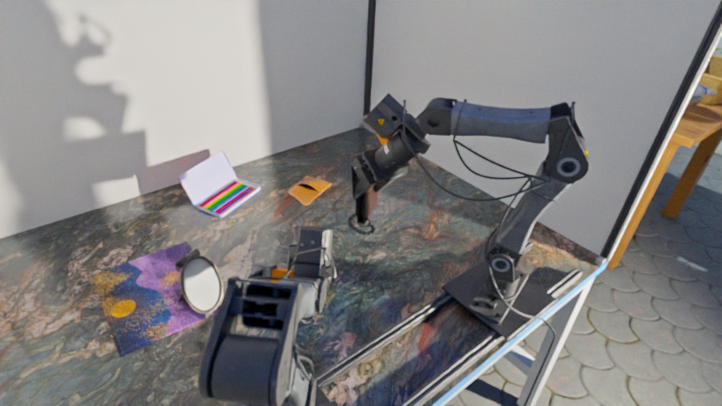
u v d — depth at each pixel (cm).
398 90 160.7
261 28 135.0
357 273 111.8
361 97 173.9
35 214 120.3
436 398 85.1
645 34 95.3
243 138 149.2
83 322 96.6
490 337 94.8
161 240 119.3
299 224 127.2
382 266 114.2
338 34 153.4
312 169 152.3
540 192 84.6
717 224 257.5
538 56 115.2
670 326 194.5
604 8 99.7
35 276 107.1
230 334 46.5
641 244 239.9
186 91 129.8
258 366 43.2
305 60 150.0
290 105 154.8
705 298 209.1
